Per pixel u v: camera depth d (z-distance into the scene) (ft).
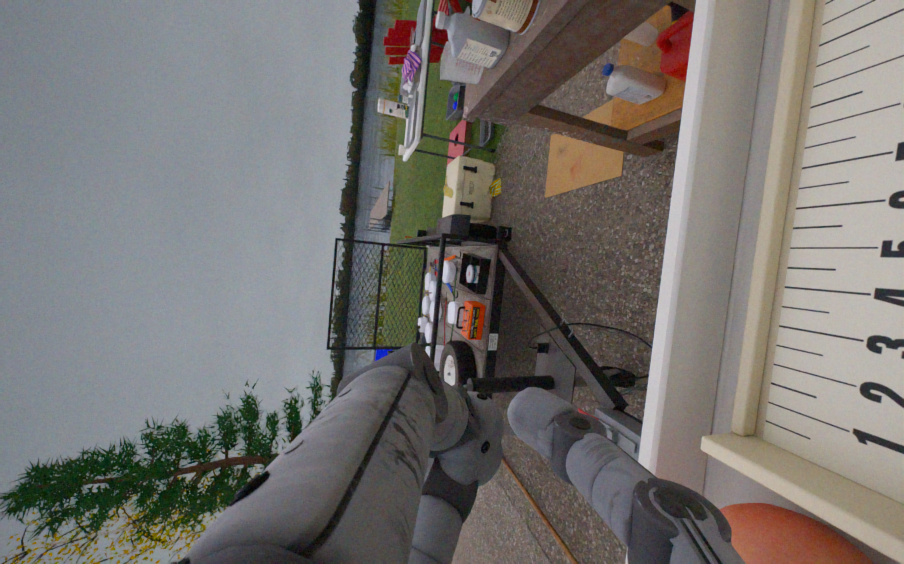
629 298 4.480
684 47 2.867
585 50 2.410
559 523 5.475
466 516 0.294
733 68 0.718
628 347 4.434
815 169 0.631
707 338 0.757
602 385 3.130
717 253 0.746
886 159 0.548
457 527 0.284
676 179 0.728
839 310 0.586
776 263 0.668
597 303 5.039
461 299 6.929
